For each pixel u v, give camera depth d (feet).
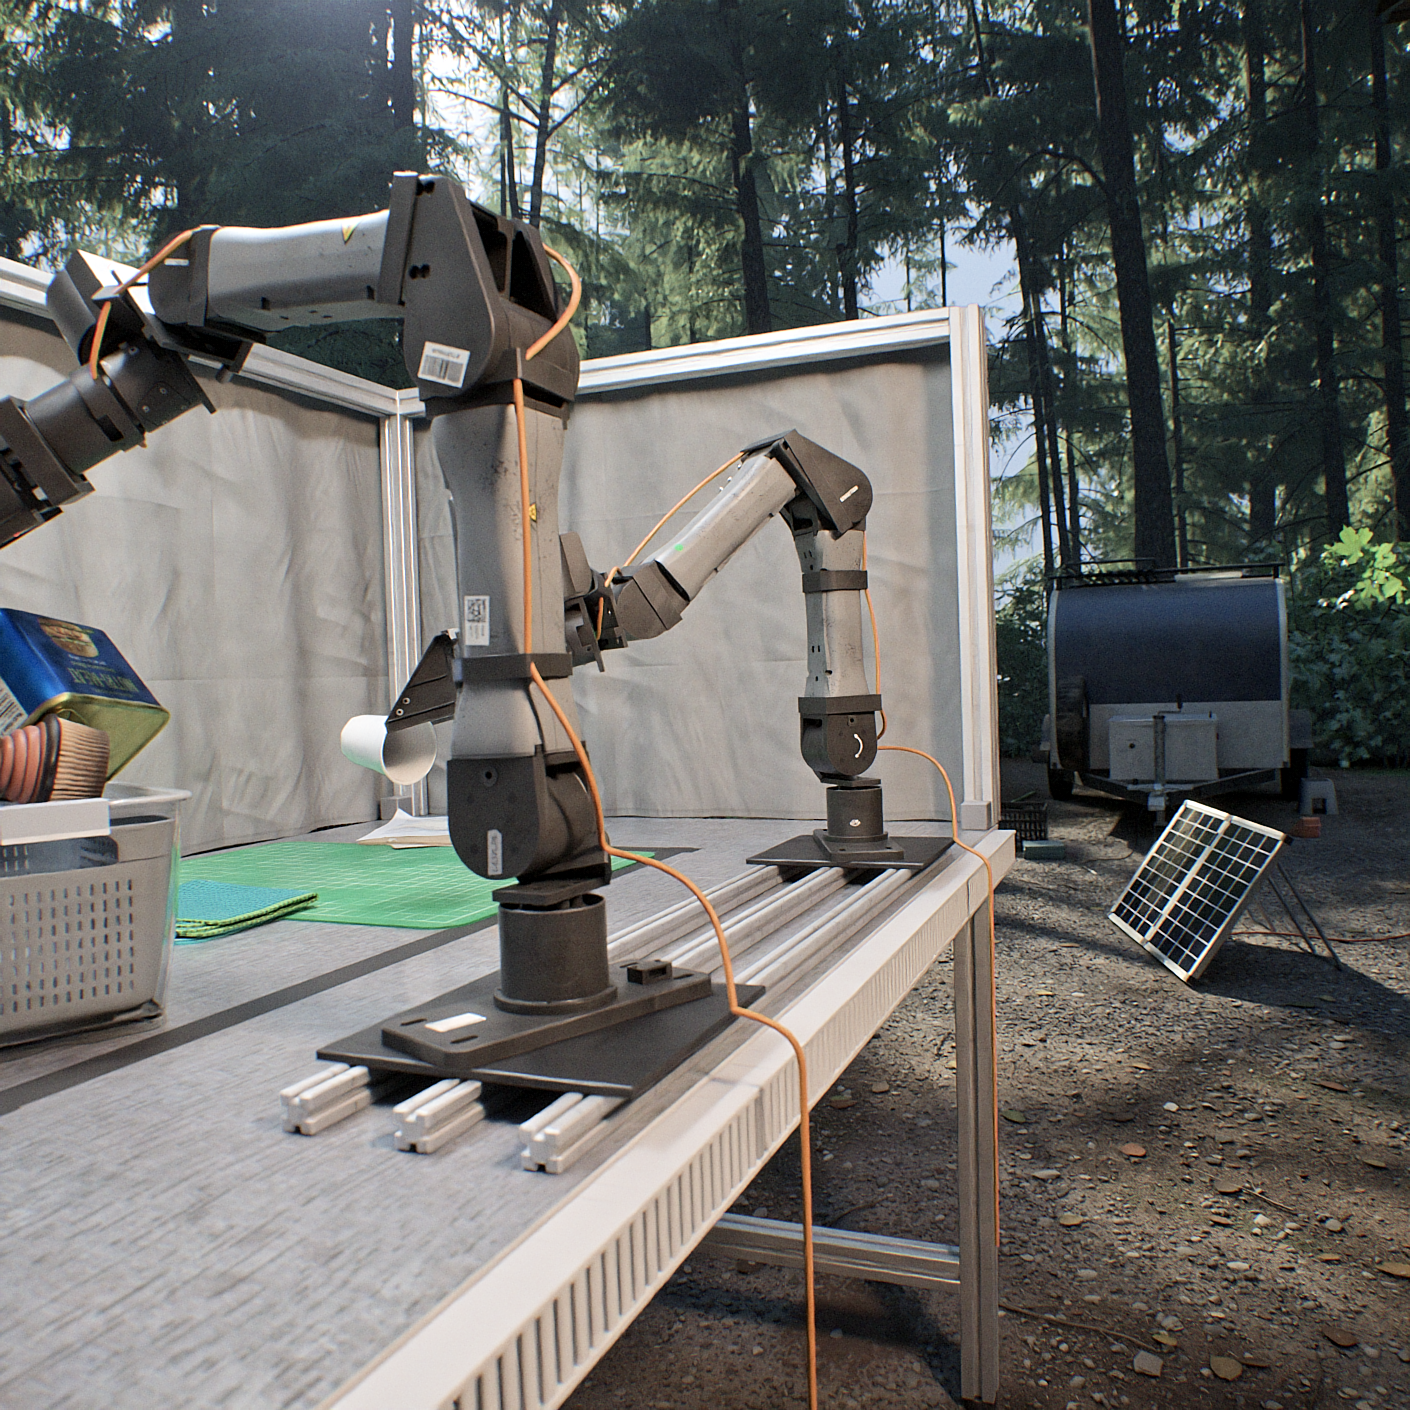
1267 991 11.912
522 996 2.066
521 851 2.062
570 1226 1.510
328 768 6.094
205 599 5.302
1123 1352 5.710
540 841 2.049
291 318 2.382
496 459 2.050
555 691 2.132
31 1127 1.871
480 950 3.091
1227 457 80.072
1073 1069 9.846
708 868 4.321
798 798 5.727
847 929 3.079
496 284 2.244
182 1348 1.217
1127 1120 8.698
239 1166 1.703
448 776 2.127
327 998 2.645
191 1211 1.553
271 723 5.608
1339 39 59.438
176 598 5.137
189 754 5.187
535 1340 1.310
